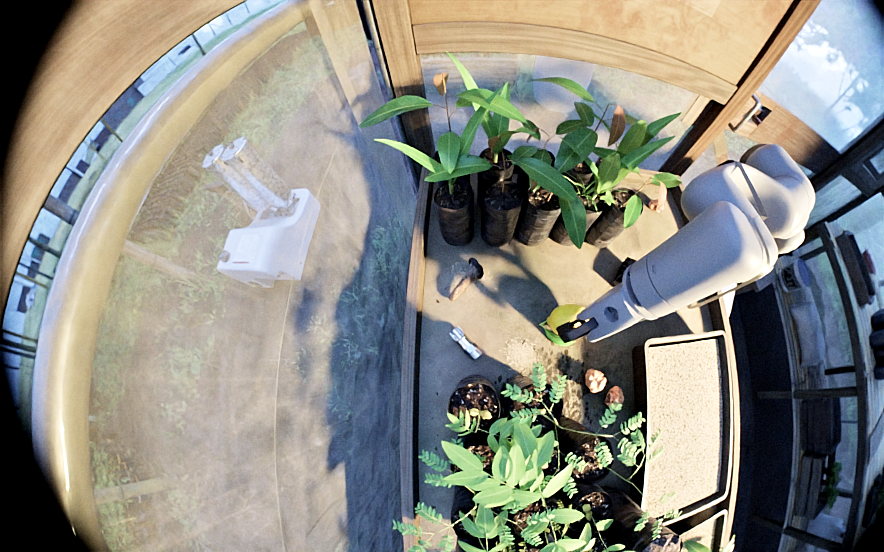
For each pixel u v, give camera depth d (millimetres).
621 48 375
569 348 431
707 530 211
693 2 232
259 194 1137
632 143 323
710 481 259
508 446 187
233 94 2203
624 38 359
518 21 364
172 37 61
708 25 262
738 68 318
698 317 441
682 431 312
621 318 256
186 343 1113
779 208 184
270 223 1226
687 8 249
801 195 165
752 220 147
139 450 686
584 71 1468
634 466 321
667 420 323
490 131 376
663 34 323
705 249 159
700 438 301
